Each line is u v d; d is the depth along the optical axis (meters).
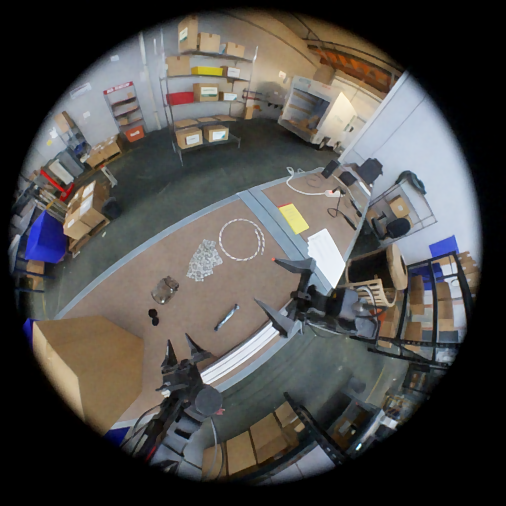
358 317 0.120
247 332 0.408
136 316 0.335
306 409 0.688
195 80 1.674
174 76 0.568
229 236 0.542
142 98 1.338
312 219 0.691
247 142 2.636
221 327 0.399
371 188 1.490
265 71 2.015
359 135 1.486
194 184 1.734
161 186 1.617
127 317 0.321
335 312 0.127
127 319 0.318
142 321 0.335
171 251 0.467
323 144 3.518
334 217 0.754
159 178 1.675
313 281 0.539
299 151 3.109
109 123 1.249
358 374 0.979
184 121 1.400
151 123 2.207
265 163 2.317
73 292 0.694
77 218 0.728
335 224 0.733
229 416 0.644
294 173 0.904
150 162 1.808
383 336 0.981
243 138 2.719
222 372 0.308
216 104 2.849
